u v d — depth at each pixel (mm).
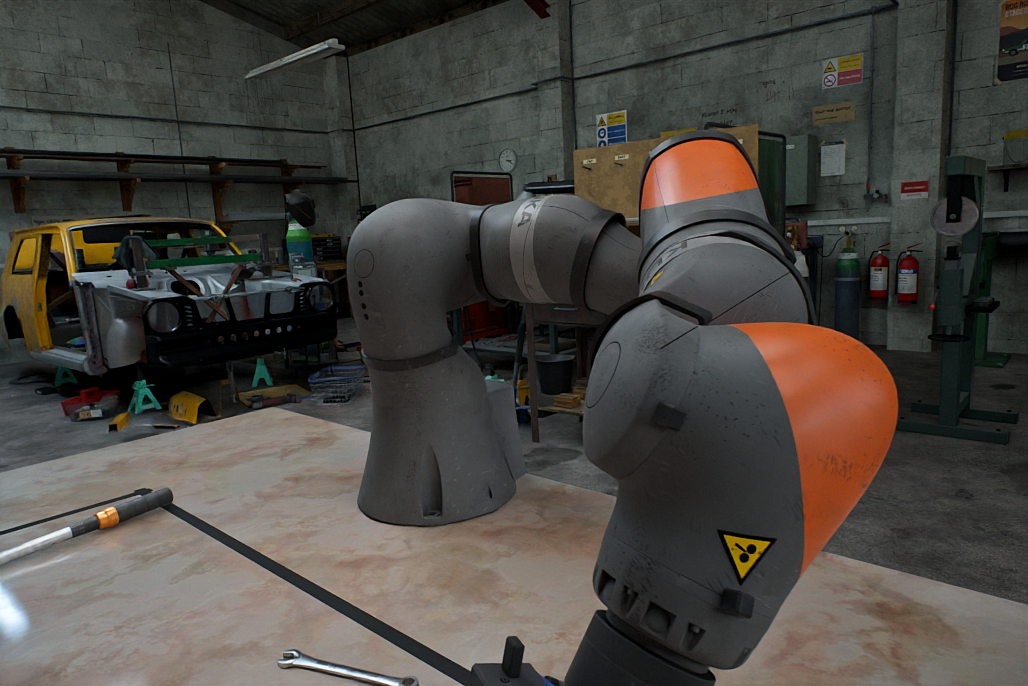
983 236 5032
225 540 928
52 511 1068
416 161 9985
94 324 5140
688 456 357
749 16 6567
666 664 359
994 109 5436
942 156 5636
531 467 3532
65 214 8308
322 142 10868
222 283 5737
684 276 485
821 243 6421
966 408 3930
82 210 8440
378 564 837
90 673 651
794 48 6346
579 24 7821
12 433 4787
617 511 400
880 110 5962
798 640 642
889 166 5984
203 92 9435
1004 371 5009
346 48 10779
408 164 10109
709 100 6954
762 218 612
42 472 1263
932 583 727
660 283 480
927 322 5790
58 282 7382
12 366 7741
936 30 5431
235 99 9776
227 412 5053
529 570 802
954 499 2868
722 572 351
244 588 796
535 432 3932
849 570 762
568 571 794
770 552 352
